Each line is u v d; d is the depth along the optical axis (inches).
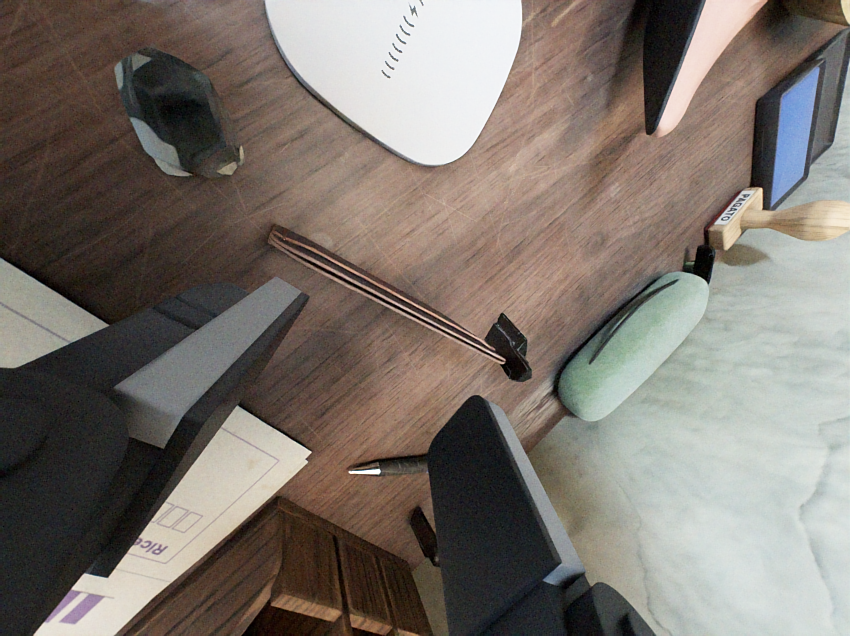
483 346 4.67
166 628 5.46
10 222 3.75
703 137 9.36
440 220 6.29
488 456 2.26
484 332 7.75
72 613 5.26
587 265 8.74
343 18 4.42
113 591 5.48
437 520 2.33
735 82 9.25
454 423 2.85
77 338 4.24
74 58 3.59
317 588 5.59
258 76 4.37
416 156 5.46
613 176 8.14
